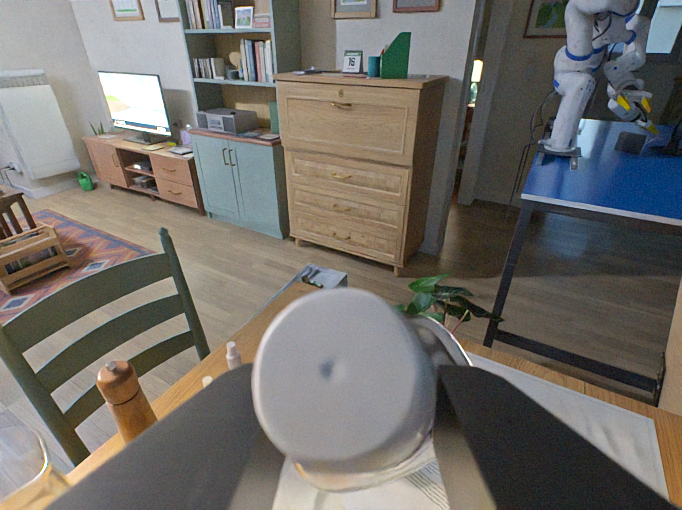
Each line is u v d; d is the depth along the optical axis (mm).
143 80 2934
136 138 3321
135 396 522
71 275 2327
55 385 749
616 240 2743
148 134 3277
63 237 2776
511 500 54
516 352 1757
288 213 2713
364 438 58
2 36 2973
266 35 2435
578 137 1966
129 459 64
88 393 806
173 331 1884
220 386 85
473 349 761
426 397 62
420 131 1855
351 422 59
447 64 1985
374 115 1862
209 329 1897
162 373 1646
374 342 64
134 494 57
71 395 1544
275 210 2605
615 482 57
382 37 2092
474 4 1807
